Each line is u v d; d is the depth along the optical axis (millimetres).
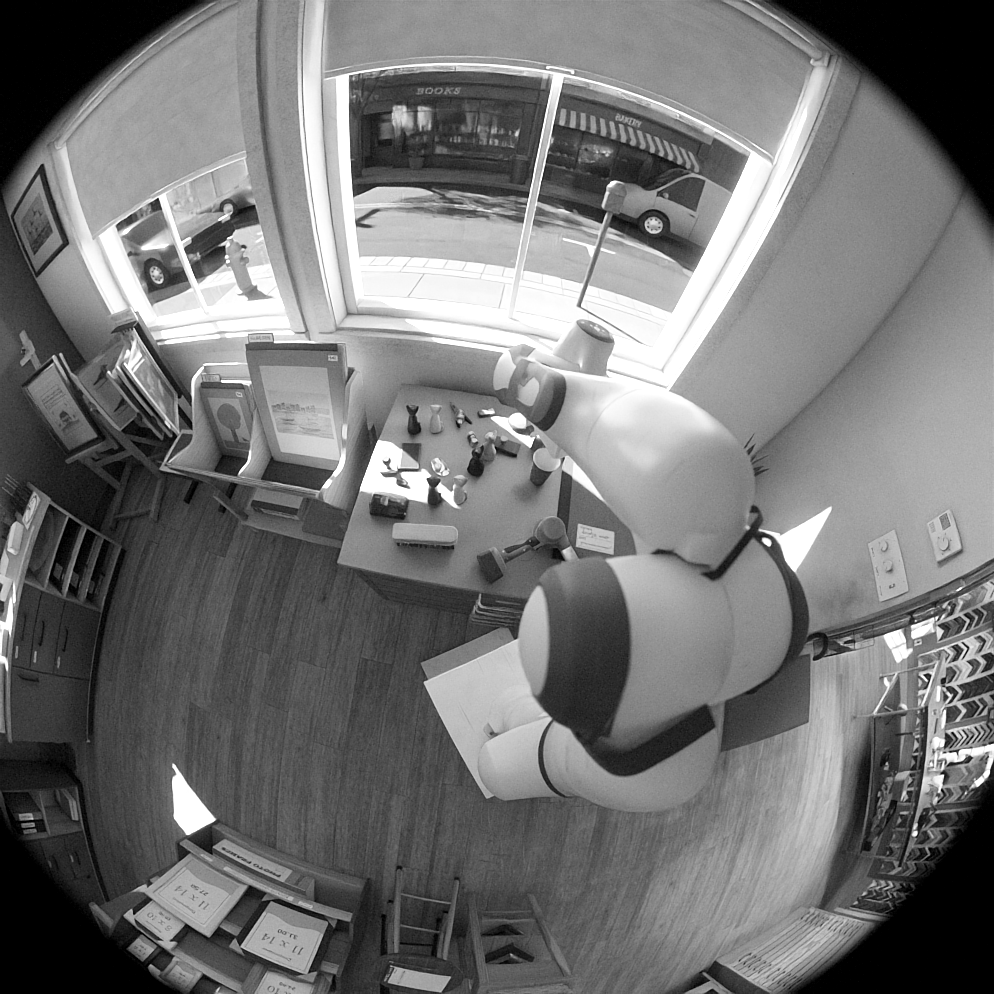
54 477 862
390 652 1400
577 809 1101
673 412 182
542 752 272
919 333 280
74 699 617
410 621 1479
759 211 429
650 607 146
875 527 542
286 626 1374
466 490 966
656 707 138
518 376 367
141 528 1428
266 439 1165
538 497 983
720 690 135
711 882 742
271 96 231
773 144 233
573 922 701
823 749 1138
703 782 134
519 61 246
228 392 974
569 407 281
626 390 239
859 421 617
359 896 686
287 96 243
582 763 191
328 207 637
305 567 1525
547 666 150
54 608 644
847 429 676
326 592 1485
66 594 796
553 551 898
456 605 1203
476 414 1105
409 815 1031
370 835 944
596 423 243
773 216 391
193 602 1320
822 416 798
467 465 1006
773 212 384
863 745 1060
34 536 544
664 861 897
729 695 141
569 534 927
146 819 550
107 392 804
